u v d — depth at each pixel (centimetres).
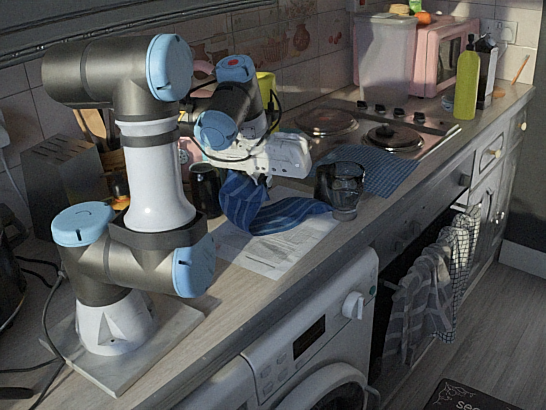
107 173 84.4
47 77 50.3
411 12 170.1
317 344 89.6
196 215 60.8
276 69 149.7
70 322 72.8
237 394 73.7
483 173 153.4
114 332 65.9
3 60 58.9
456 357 176.0
